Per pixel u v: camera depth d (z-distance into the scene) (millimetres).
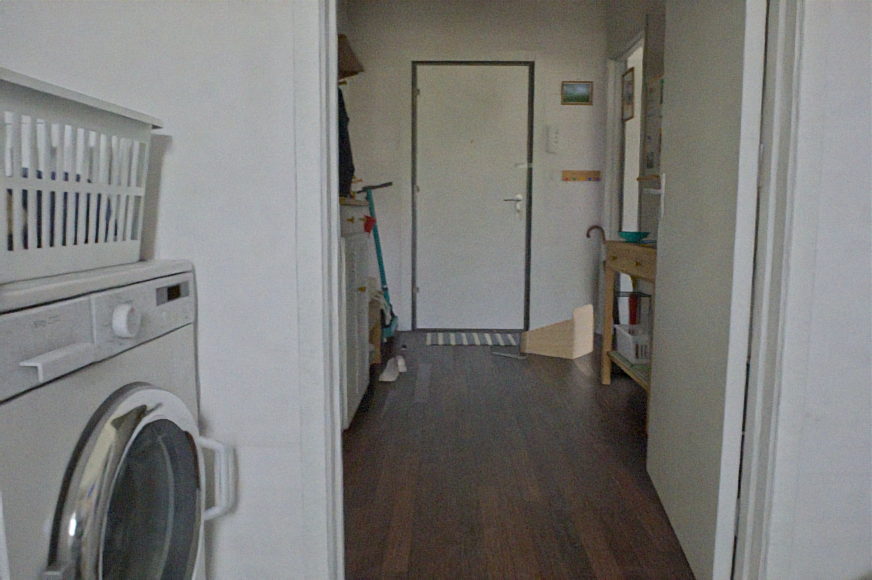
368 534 1960
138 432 982
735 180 1456
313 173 1304
